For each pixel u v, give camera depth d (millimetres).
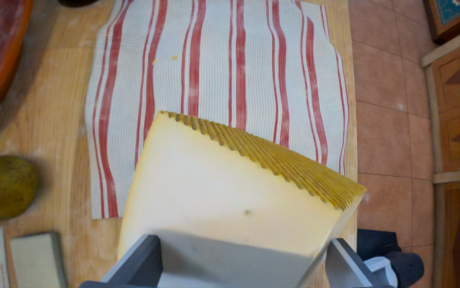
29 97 250
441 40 1714
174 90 281
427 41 1729
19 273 211
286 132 327
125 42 277
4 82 207
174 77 277
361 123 1430
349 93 408
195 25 296
